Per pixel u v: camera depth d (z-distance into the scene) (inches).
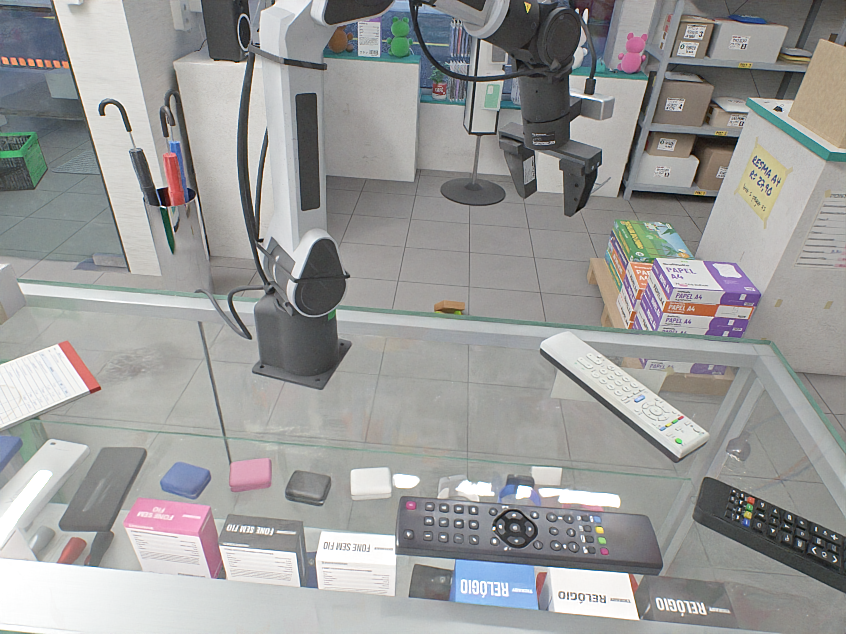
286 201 21.35
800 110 80.08
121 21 79.88
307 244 21.67
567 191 28.51
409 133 139.95
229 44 90.62
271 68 19.04
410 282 107.00
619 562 18.24
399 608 18.66
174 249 89.42
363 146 142.64
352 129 140.37
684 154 139.94
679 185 143.18
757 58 125.47
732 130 133.91
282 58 18.19
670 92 131.27
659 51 130.28
